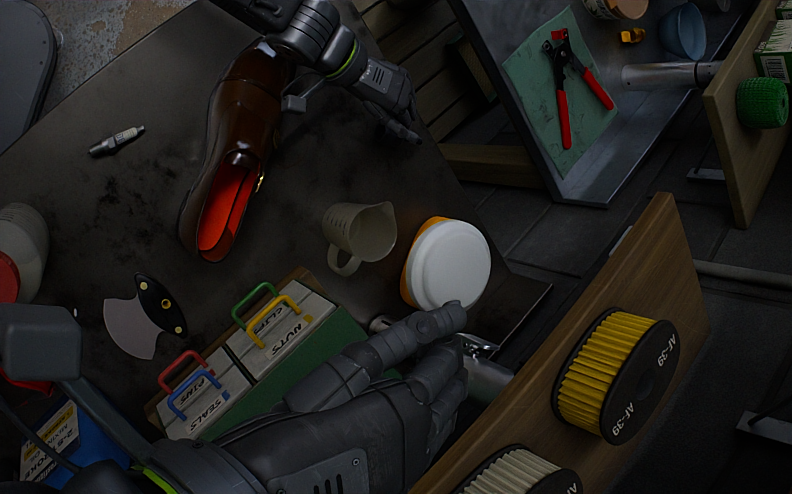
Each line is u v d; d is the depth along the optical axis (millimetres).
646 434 616
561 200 1122
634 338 476
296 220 764
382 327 809
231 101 646
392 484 196
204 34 671
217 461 151
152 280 631
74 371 125
